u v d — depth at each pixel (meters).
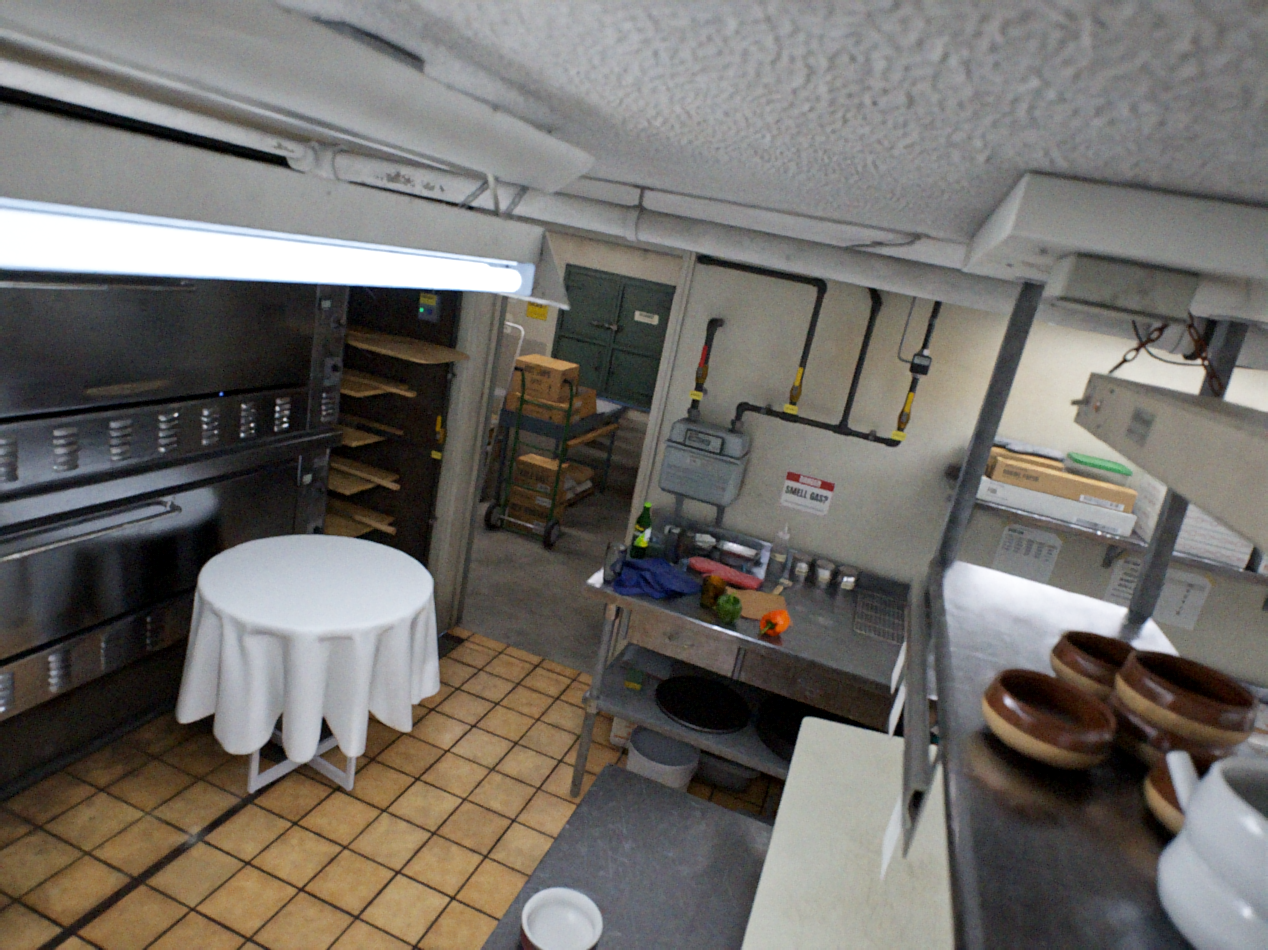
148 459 2.462
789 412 2.957
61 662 2.364
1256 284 0.676
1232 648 2.765
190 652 2.436
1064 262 0.735
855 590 3.120
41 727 2.529
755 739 2.792
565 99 0.771
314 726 2.401
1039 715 0.701
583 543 5.494
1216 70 0.359
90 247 0.469
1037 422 2.817
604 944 1.295
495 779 2.973
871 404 2.991
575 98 0.755
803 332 3.017
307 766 2.844
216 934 2.150
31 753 2.521
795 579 3.099
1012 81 0.435
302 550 2.811
